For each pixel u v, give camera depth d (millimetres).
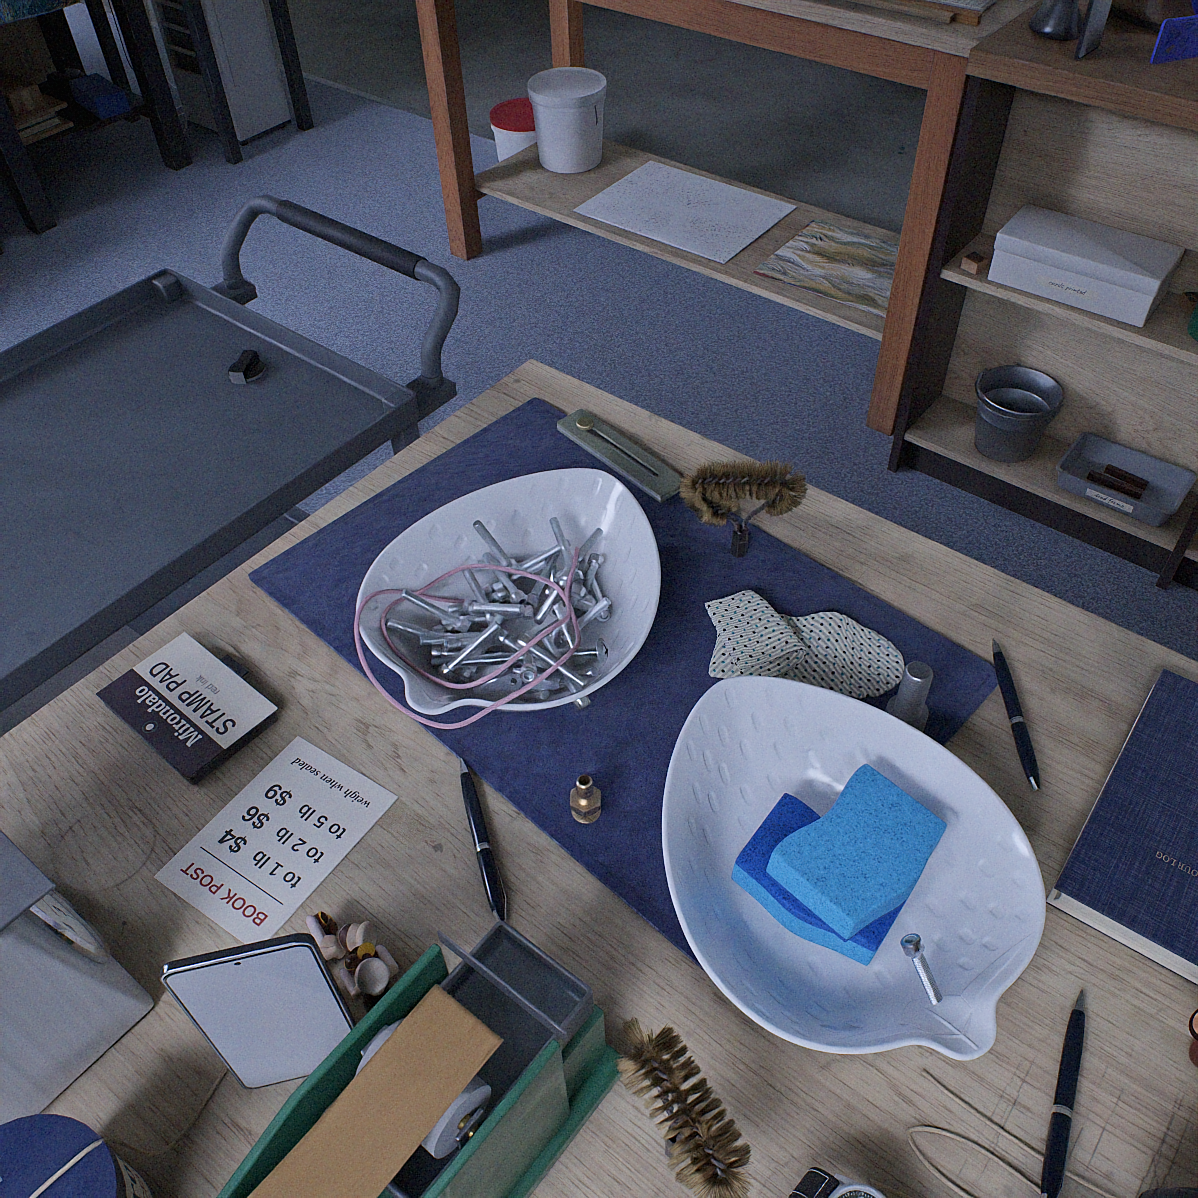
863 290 2470
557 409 1084
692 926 634
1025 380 2192
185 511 1085
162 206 3276
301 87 3522
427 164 3417
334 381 1230
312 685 850
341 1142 500
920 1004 636
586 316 2794
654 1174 603
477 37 4151
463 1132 508
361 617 805
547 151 2884
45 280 2997
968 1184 595
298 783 786
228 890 729
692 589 904
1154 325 1846
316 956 544
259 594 919
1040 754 787
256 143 3560
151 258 3063
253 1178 515
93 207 3286
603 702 825
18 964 562
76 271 3026
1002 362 2214
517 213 3181
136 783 791
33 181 3098
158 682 837
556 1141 600
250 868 740
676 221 2707
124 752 810
